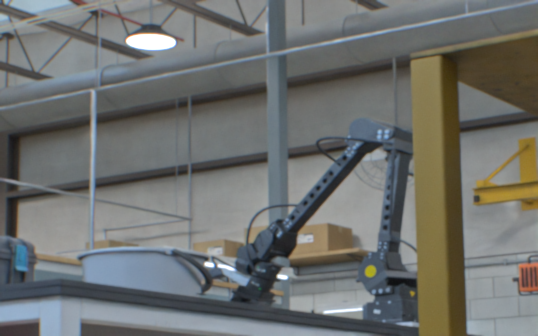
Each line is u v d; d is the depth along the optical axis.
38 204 13.457
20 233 13.526
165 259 2.928
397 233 2.882
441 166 1.215
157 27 10.156
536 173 10.514
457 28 9.768
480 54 1.236
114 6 12.999
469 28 9.734
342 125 11.719
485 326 10.559
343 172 3.008
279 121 9.592
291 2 12.202
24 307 1.984
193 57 10.927
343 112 11.733
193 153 12.530
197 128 12.549
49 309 1.957
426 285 1.205
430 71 1.235
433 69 1.234
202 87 11.032
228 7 12.573
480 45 1.213
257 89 12.114
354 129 2.945
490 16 9.603
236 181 12.223
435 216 1.210
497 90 1.357
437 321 1.194
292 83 11.939
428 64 1.238
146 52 13.016
